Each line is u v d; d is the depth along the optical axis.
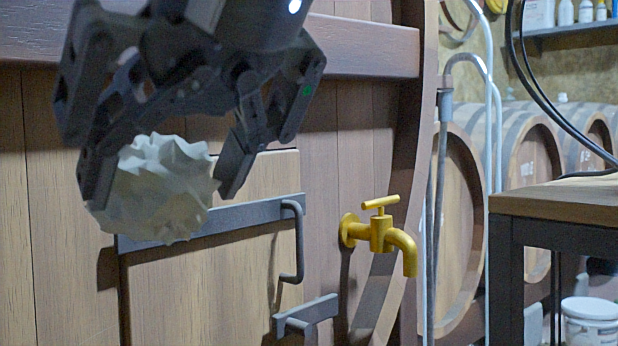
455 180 1.785
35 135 0.591
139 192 0.319
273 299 0.825
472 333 2.145
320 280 0.915
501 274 0.568
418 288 1.651
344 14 0.938
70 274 0.622
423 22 1.005
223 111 0.311
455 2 3.499
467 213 1.847
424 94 1.009
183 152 0.336
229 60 0.288
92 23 0.241
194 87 0.274
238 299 0.778
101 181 0.297
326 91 0.912
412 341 1.320
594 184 0.619
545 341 2.592
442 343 1.989
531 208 0.539
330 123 0.921
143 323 0.674
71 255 0.622
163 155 0.333
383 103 1.022
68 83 0.258
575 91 3.751
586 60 3.689
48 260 0.605
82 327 0.633
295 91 0.331
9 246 0.576
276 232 0.826
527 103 2.762
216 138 0.758
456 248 1.802
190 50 0.271
